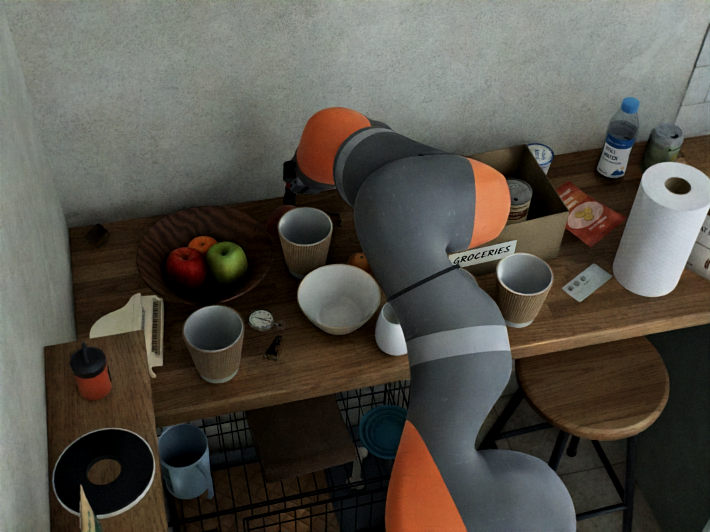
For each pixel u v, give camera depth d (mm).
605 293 1875
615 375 2057
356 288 1820
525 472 1218
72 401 1309
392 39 1805
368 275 1798
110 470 1242
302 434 2100
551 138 2101
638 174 2101
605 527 2546
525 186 1907
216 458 2610
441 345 1244
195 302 1752
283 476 2034
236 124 1860
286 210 1913
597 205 2017
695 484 2330
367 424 2131
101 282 1852
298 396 1722
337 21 1747
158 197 1947
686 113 2136
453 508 1182
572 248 1951
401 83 1886
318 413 2136
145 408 1304
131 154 1852
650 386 2040
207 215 1898
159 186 1926
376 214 1271
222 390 1698
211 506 2496
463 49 1864
